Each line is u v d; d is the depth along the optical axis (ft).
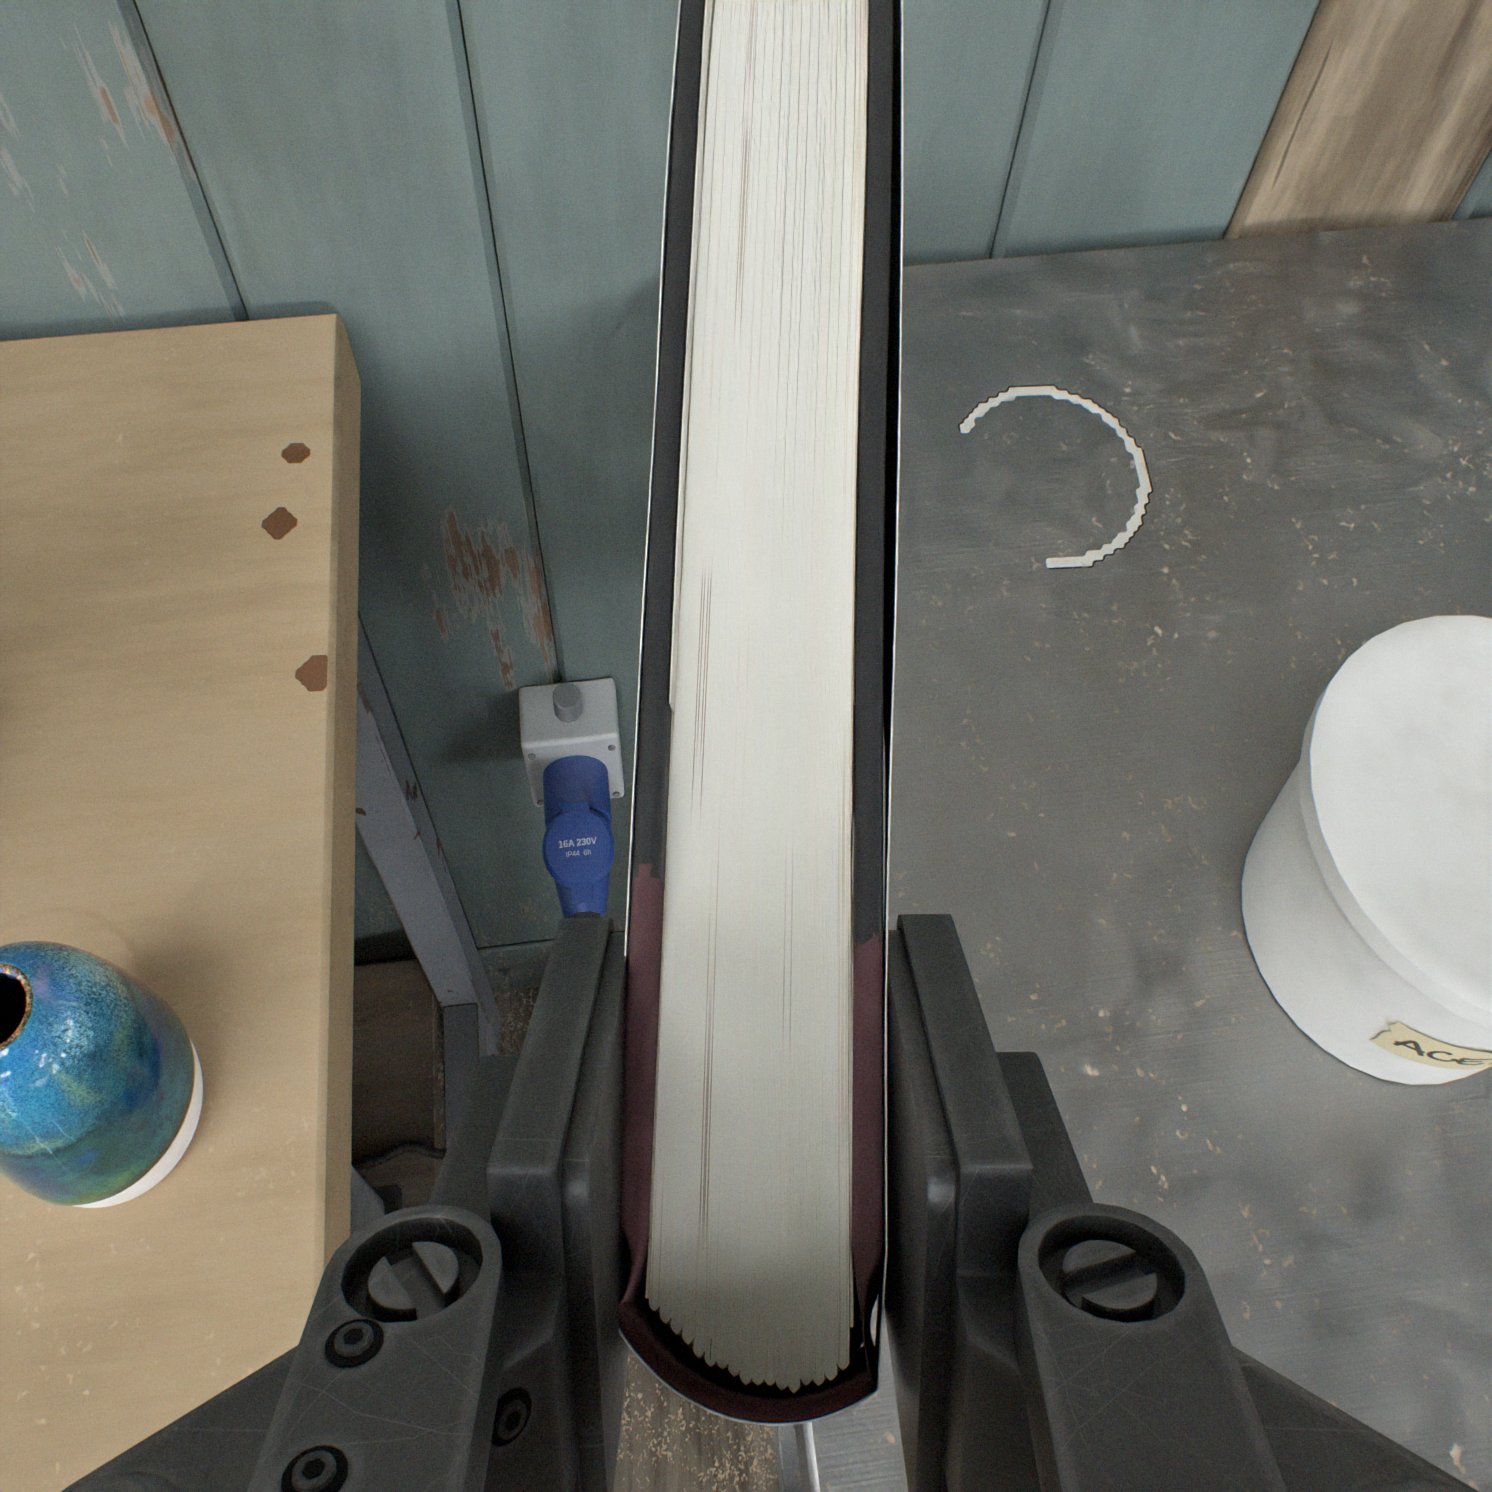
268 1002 1.620
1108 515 1.963
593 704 3.103
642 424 2.455
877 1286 0.627
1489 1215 1.540
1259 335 2.123
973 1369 0.272
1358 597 1.909
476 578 2.769
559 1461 0.285
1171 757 1.791
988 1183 0.278
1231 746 1.800
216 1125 1.555
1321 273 2.184
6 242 1.967
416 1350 0.245
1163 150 2.098
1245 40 1.954
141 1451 0.249
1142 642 1.869
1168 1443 0.221
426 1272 0.270
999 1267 0.286
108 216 1.953
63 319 2.094
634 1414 4.125
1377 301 2.160
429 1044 3.995
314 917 1.668
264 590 1.876
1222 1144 1.569
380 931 4.174
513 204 2.026
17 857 1.695
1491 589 1.920
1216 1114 1.584
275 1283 1.482
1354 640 1.877
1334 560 1.936
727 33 0.487
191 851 1.703
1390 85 2.052
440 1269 0.268
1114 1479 0.215
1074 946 1.672
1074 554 1.931
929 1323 0.297
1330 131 2.109
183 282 2.066
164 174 1.908
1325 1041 1.603
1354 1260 1.516
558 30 1.806
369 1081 3.944
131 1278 1.481
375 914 4.066
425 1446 0.225
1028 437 2.023
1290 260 2.196
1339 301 2.158
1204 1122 1.580
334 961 1.679
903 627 1.871
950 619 1.879
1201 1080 1.602
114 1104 1.348
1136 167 2.118
